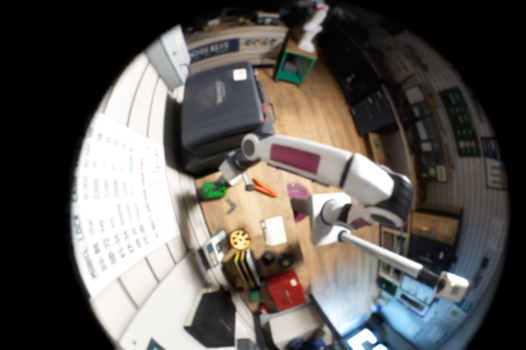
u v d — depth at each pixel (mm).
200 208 575
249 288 693
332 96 1544
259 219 667
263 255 699
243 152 298
